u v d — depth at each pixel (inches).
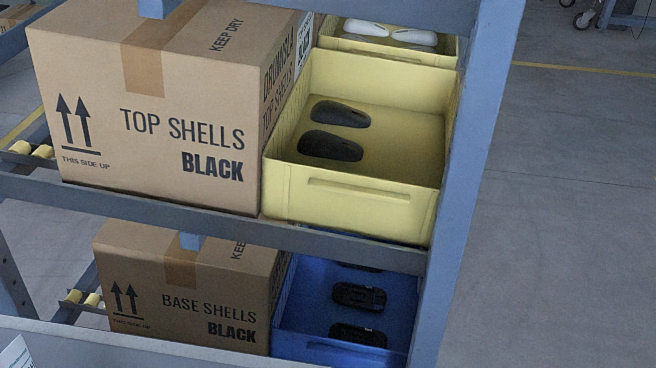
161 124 29.21
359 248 31.01
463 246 27.58
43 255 78.69
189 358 26.01
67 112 29.74
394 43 53.22
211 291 36.68
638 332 71.32
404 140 39.98
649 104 119.90
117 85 28.19
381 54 43.32
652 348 69.42
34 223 83.88
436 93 42.22
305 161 36.76
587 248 83.44
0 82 118.34
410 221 30.92
